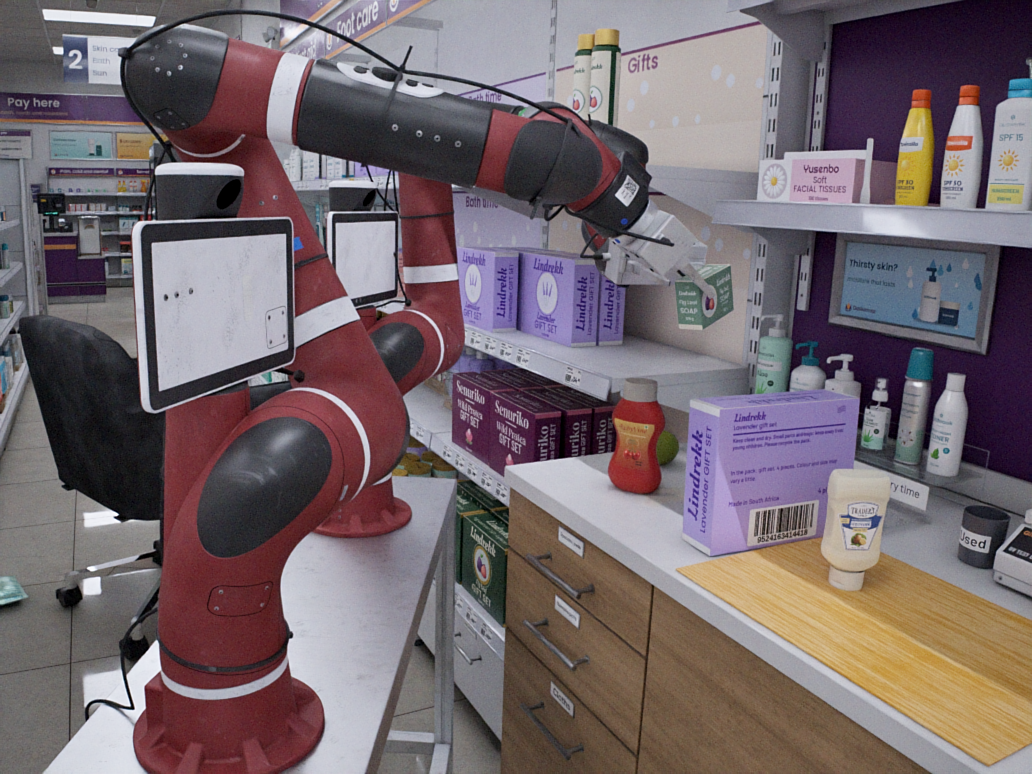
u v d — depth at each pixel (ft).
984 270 4.183
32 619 8.350
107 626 8.317
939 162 4.403
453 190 9.884
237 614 2.568
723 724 3.168
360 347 3.099
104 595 8.972
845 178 4.234
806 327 5.387
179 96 2.481
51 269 32.474
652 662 3.576
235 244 2.560
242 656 2.644
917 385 4.149
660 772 3.571
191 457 2.549
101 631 8.211
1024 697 2.468
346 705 3.090
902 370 4.740
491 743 6.762
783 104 5.181
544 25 7.694
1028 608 3.084
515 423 6.422
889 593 3.191
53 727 6.623
